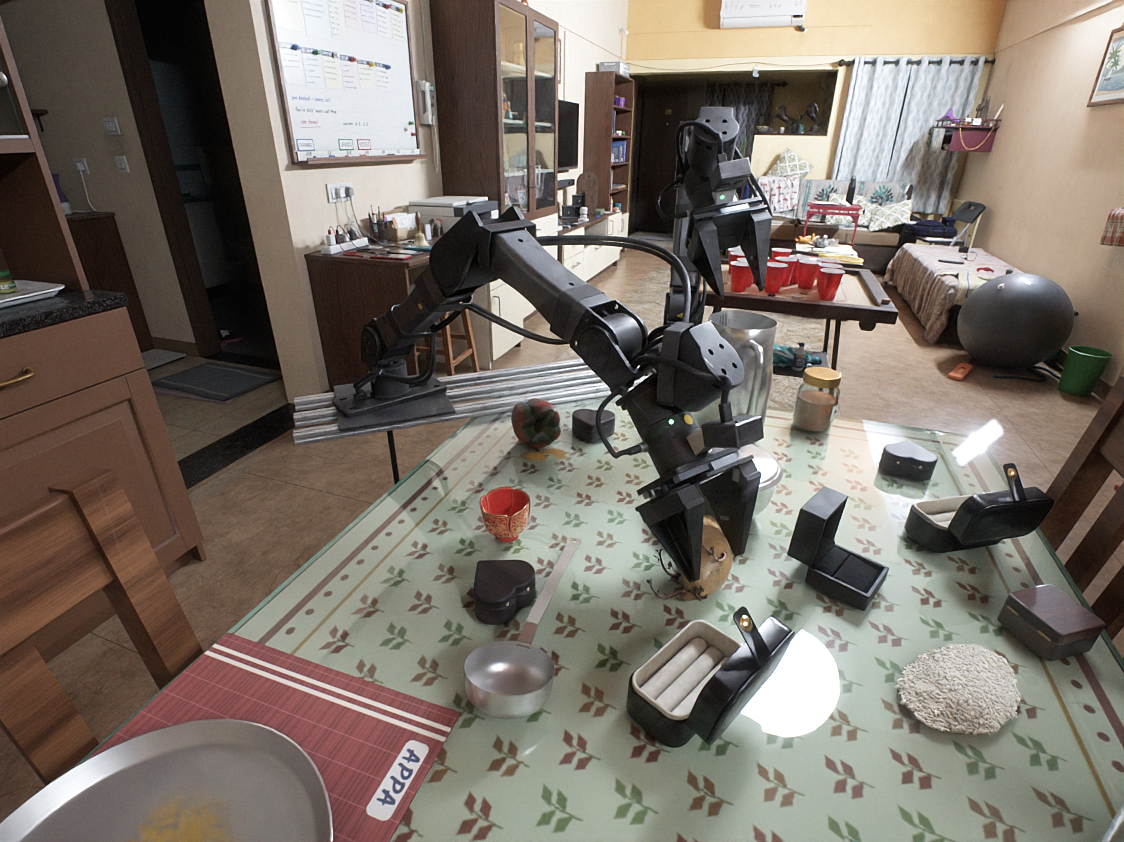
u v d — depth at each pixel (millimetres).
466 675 485
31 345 1231
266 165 2323
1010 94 4930
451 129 3293
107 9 2661
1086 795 419
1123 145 3133
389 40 2779
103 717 1281
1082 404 2931
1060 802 415
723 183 735
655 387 596
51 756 453
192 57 4607
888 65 5787
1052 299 3044
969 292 3612
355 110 2644
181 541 1671
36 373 1249
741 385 871
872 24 5707
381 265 2399
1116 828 367
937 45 5608
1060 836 394
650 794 426
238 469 2283
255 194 2403
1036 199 4144
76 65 2874
